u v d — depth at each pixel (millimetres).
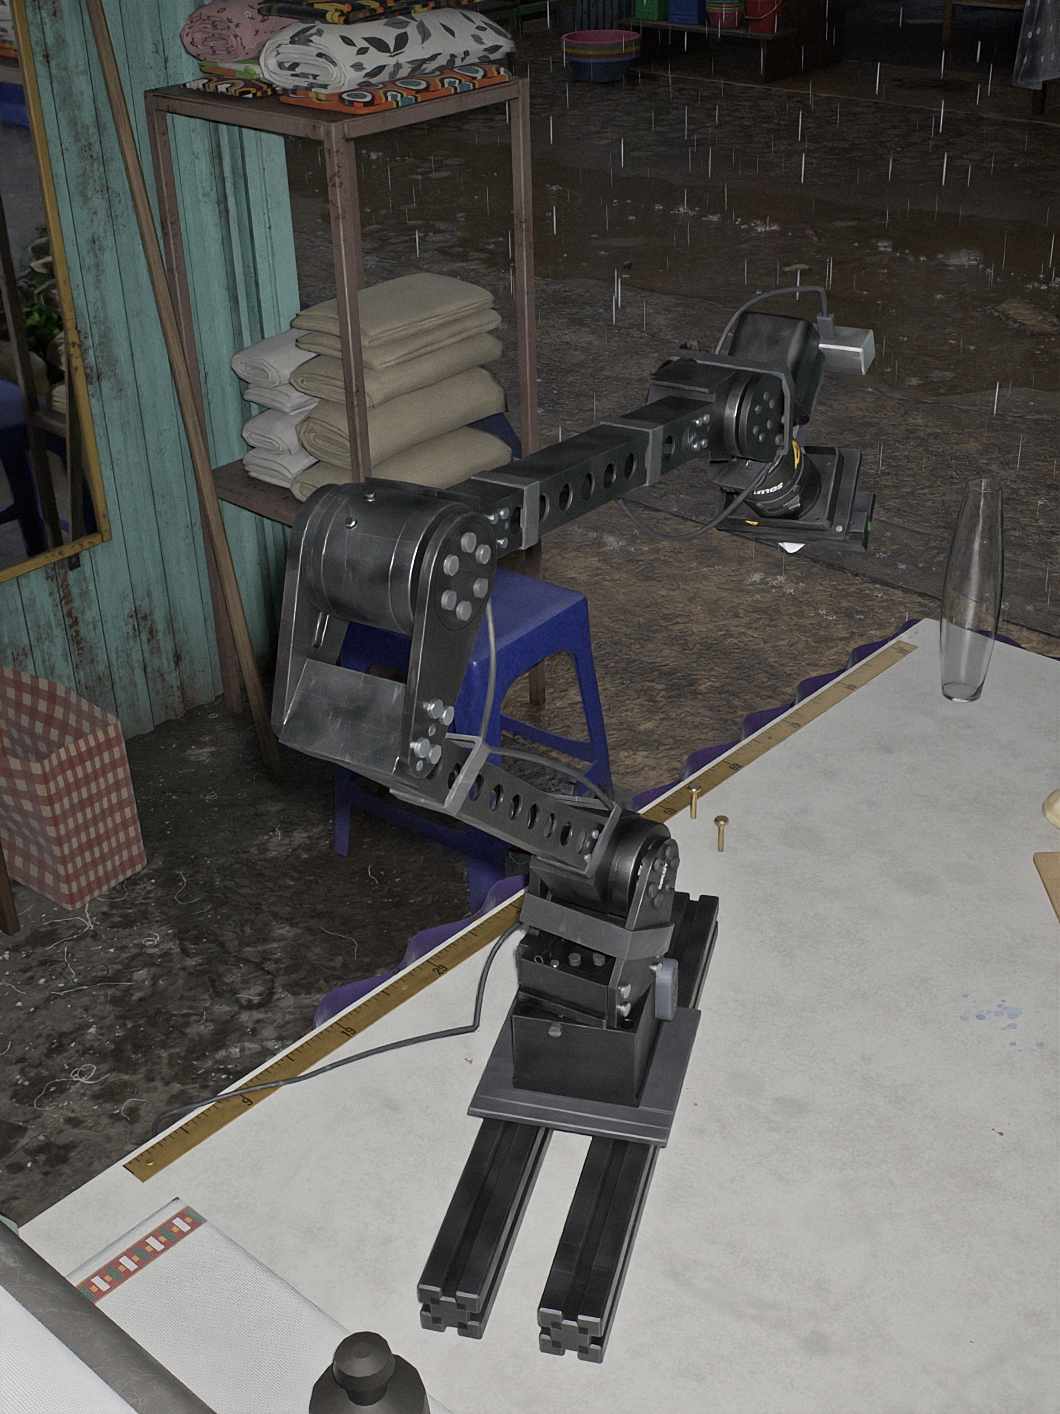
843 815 1559
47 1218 1163
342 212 2568
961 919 1421
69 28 2709
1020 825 1537
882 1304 1081
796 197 6865
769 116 8196
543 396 4916
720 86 8896
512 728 3043
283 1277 1113
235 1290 1105
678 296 5731
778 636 3568
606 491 996
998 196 6773
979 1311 1074
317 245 6396
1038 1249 1116
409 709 812
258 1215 1160
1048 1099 1235
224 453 3232
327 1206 1166
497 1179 1129
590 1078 1171
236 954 2694
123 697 3239
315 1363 1054
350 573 813
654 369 5079
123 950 2711
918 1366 1040
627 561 3905
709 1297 1089
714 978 1364
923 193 6845
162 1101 2410
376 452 2845
